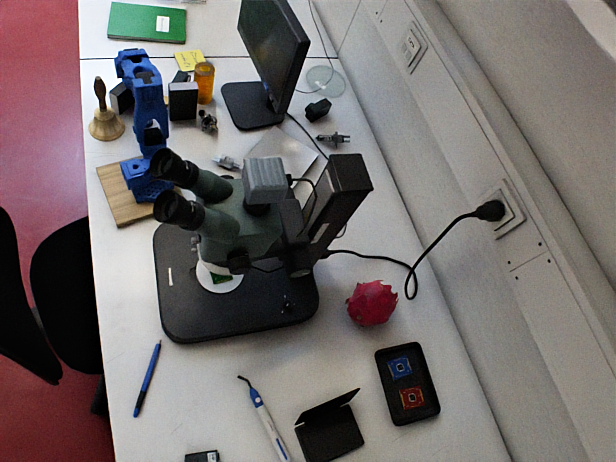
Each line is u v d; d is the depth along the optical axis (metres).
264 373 0.786
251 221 0.602
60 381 1.296
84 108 0.950
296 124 1.113
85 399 1.293
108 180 0.865
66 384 1.297
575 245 0.623
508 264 0.704
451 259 0.952
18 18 1.951
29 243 1.472
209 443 0.702
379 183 1.097
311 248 0.748
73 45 1.966
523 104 0.714
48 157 1.653
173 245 0.823
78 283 1.030
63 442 1.218
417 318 0.937
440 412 0.846
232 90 1.091
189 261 0.817
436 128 0.831
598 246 0.622
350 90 1.242
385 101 1.108
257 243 0.616
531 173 0.674
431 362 0.895
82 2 1.112
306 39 0.769
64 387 1.291
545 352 0.655
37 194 1.567
